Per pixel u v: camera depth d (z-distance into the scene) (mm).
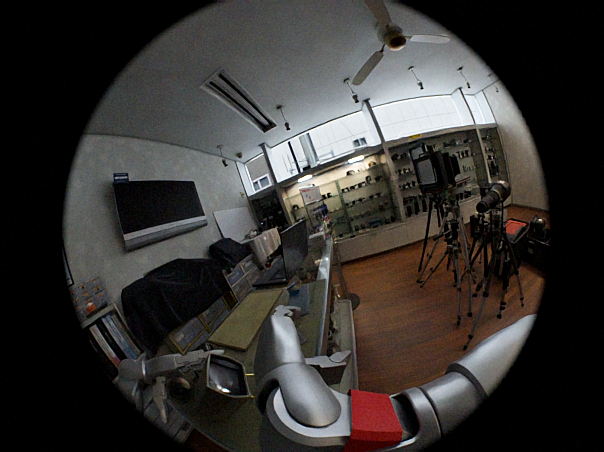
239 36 463
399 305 1204
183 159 1366
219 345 346
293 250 694
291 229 668
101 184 481
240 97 1151
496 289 664
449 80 1050
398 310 1155
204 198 1612
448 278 1166
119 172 639
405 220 2083
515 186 1167
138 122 642
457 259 809
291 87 1198
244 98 1153
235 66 720
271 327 132
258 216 2703
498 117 949
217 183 1893
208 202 1664
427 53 669
